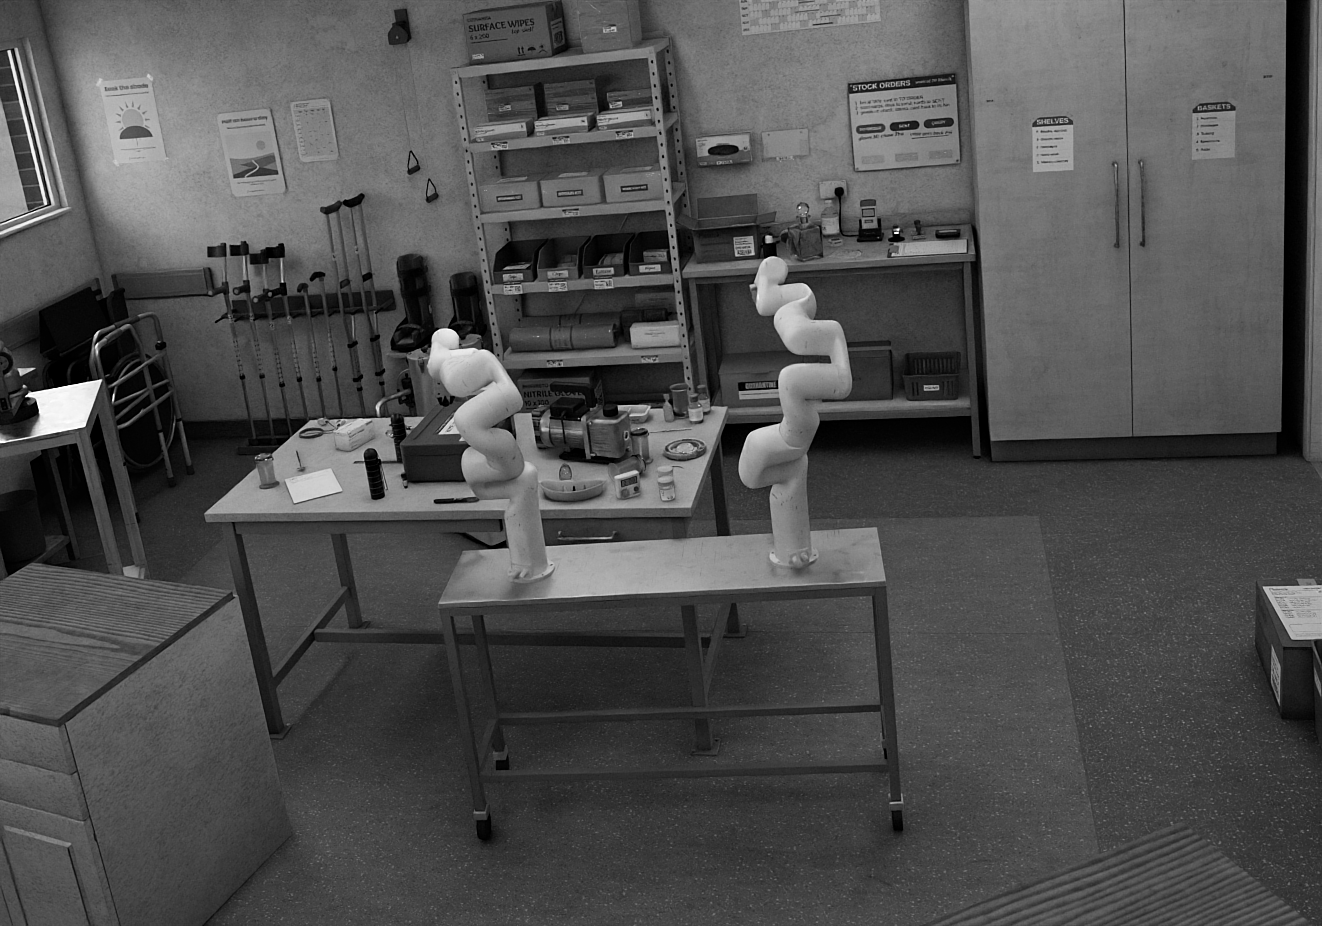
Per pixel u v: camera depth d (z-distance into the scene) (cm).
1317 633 359.8
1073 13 484.8
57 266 655.6
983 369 585.2
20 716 303.2
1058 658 405.4
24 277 631.4
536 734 403.5
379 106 625.9
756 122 585.0
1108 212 502.3
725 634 443.6
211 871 342.4
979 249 539.5
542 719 376.9
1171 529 473.3
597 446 395.4
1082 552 466.1
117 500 634.7
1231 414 513.0
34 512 543.6
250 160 650.0
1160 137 489.9
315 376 677.4
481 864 349.3
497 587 344.1
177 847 331.4
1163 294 506.1
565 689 425.6
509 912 330.5
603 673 431.8
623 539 370.1
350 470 417.1
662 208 563.8
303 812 380.9
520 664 443.9
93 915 315.3
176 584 357.6
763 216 570.2
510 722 378.6
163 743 327.1
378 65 620.0
